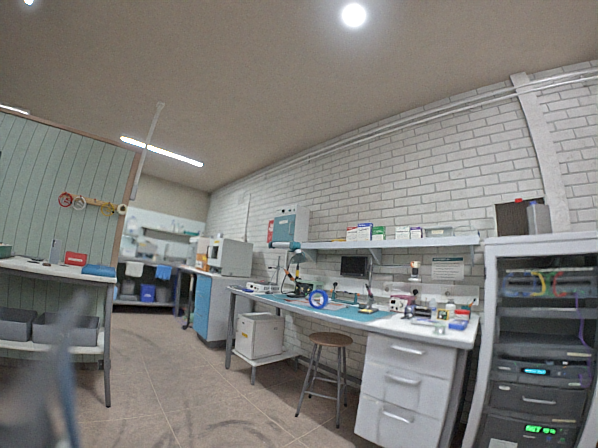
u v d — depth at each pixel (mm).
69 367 286
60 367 117
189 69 1483
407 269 1541
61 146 1260
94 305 1376
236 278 2625
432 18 909
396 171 1747
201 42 1243
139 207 3662
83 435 662
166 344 2171
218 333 2387
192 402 1257
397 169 1743
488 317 758
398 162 1748
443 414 652
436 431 644
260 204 3150
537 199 837
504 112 1152
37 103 1588
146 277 3649
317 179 2415
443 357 726
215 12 1027
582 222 757
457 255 1299
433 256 1418
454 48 1054
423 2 833
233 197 3833
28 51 958
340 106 1838
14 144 998
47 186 1193
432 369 743
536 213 714
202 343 2423
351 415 1286
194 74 1539
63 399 262
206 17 1057
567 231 795
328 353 1865
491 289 776
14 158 1006
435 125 1543
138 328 2445
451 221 1369
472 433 642
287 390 1615
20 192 1048
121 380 1274
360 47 1222
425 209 1521
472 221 1261
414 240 1310
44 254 1158
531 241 686
